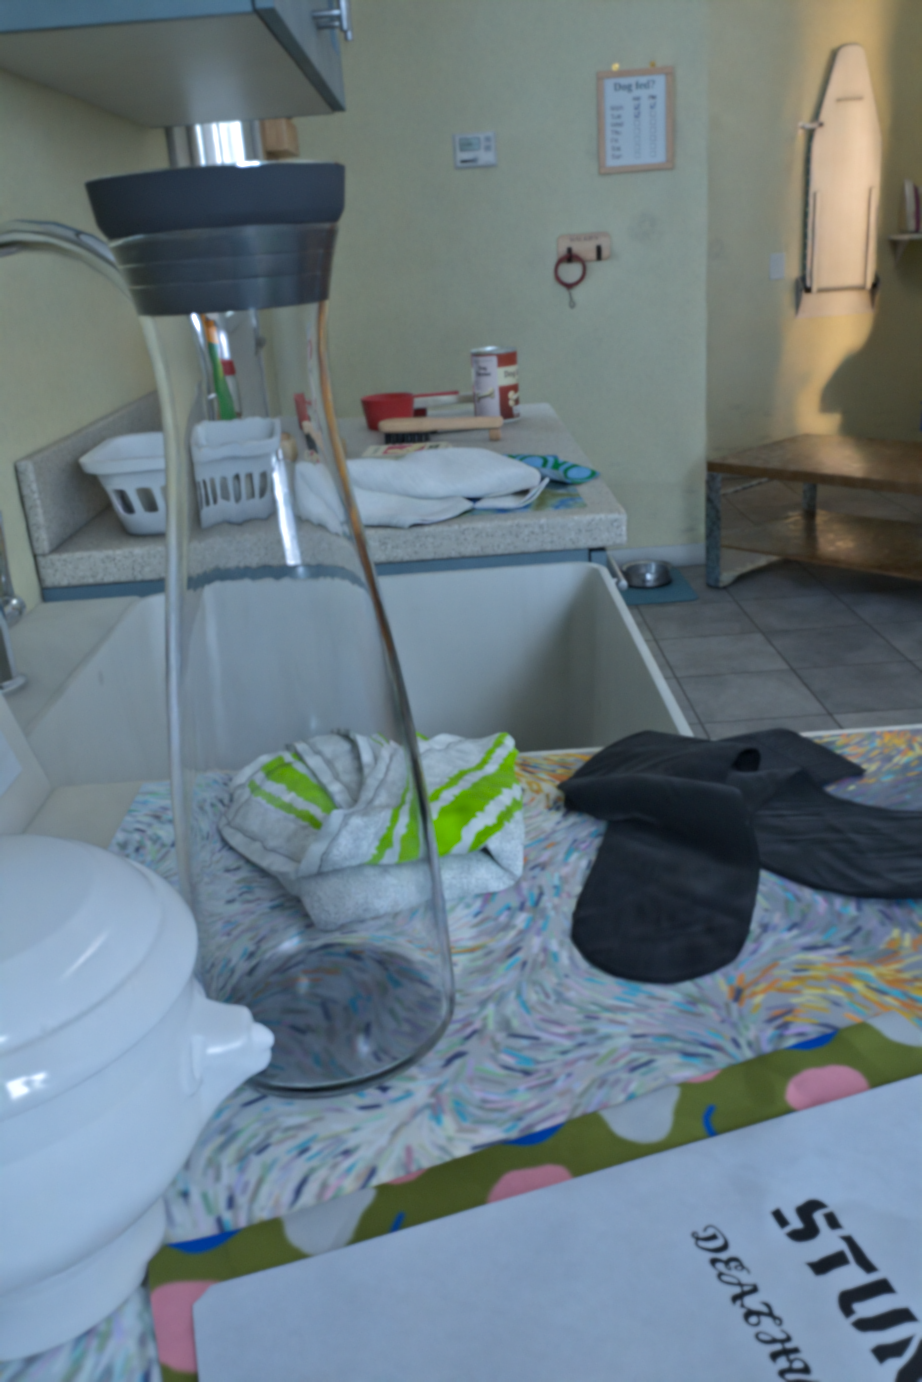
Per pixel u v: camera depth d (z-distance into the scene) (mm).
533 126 3743
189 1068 306
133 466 1199
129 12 1034
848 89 5008
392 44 3652
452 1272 324
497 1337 304
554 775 623
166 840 585
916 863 508
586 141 3761
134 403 1596
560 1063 406
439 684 1230
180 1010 309
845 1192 340
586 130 3750
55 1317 313
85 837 599
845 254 5253
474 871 509
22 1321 310
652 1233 332
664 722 831
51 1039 268
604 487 1324
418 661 1222
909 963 445
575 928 481
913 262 5327
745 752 602
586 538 1212
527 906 503
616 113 3725
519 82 3696
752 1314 305
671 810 536
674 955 457
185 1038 309
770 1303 307
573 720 1243
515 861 513
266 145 3037
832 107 5032
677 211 3843
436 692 1233
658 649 3454
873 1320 301
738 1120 372
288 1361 302
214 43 1174
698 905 490
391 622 1209
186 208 300
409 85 3695
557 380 4037
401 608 1204
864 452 3795
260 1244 339
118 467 1198
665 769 582
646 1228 333
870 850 521
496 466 1288
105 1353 311
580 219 3847
